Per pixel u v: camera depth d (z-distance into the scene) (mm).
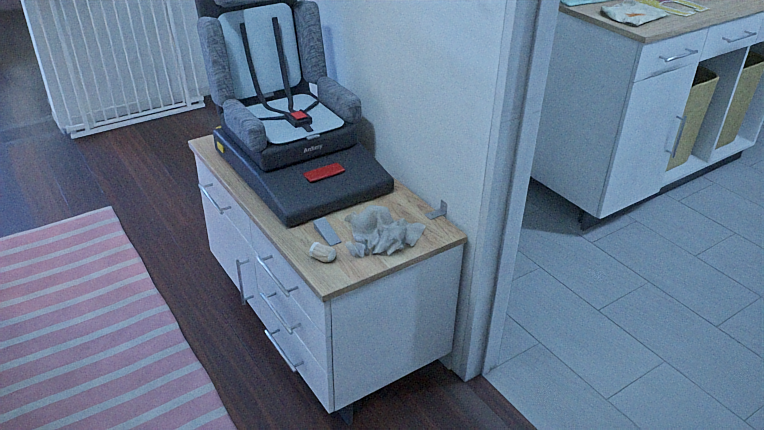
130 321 2339
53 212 2893
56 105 3460
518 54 1526
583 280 2589
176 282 2528
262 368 2183
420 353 2029
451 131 1788
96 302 2417
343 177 1965
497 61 1549
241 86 2081
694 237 2842
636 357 2257
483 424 2017
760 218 2971
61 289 2471
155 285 2511
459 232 1857
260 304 2171
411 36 1808
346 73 2180
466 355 2090
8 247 2668
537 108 1664
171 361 2186
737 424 2031
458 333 2090
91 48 3419
